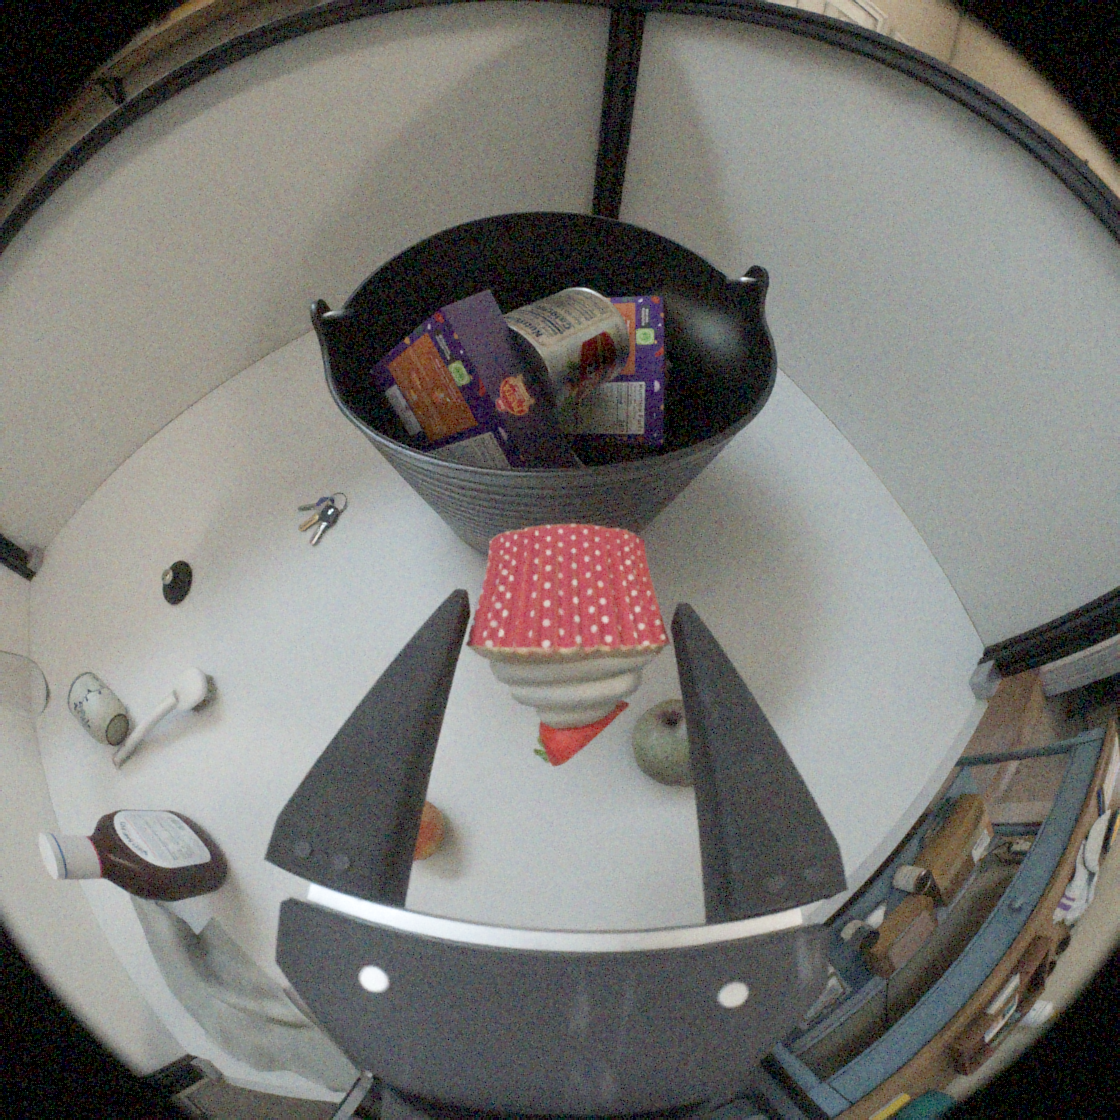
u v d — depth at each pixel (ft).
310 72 0.631
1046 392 0.690
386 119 1.076
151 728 0.980
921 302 1.017
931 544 1.506
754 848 0.234
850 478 1.637
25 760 0.612
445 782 1.125
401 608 1.328
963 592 1.401
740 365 1.022
